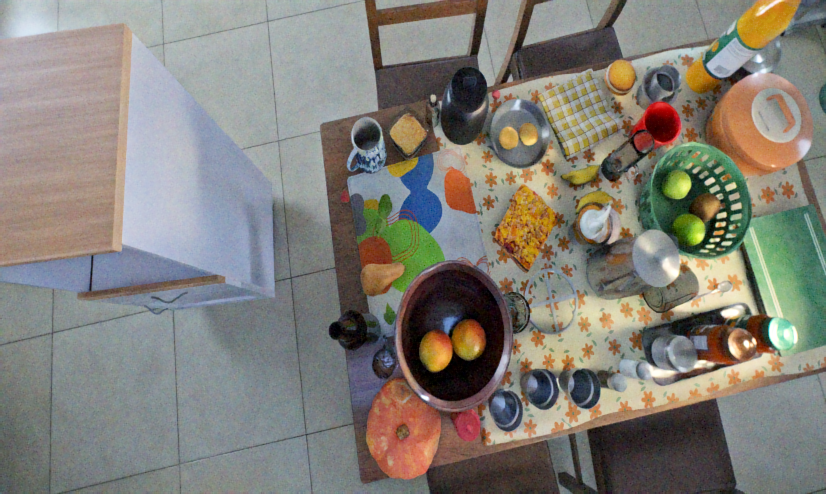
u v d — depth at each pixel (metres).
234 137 1.807
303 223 1.728
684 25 1.871
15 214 0.749
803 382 1.576
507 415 0.830
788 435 1.542
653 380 0.855
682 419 1.145
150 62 0.901
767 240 0.904
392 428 0.772
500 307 0.752
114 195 0.752
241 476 1.548
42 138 0.776
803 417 1.553
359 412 0.870
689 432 1.138
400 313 0.742
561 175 0.945
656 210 0.938
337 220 0.949
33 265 0.992
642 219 0.922
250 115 1.825
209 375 1.619
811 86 1.804
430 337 0.762
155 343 1.646
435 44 1.875
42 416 1.602
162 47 1.898
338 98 1.832
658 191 0.946
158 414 1.595
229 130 1.814
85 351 1.645
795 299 0.879
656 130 0.949
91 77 0.799
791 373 0.869
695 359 0.811
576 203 0.946
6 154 0.771
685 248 0.920
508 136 0.970
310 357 1.626
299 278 1.685
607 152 0.968
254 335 1.645
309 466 1.551
